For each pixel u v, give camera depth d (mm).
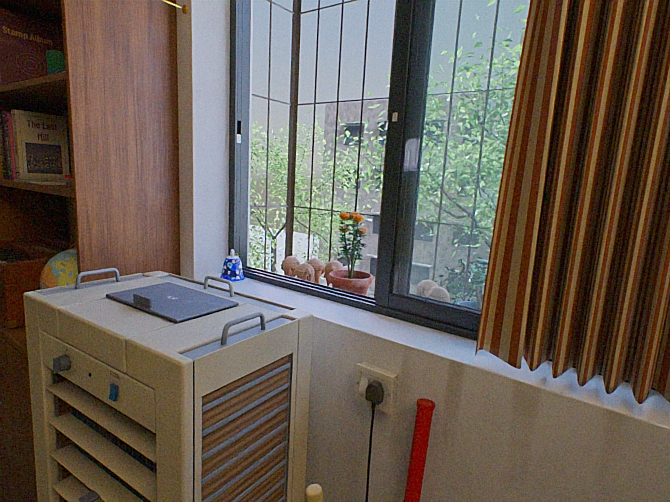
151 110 1227
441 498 892
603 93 661
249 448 813
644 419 664
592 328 700
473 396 824
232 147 1369
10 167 1483
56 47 1567
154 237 1292
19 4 1508
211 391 704
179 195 1343
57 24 1560
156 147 1255
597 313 704
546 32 713
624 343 697
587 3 658
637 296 707
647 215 656
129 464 834
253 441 827
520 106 777
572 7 738
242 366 758
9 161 1482
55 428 983
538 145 717
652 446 659
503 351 798
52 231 1804
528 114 756
